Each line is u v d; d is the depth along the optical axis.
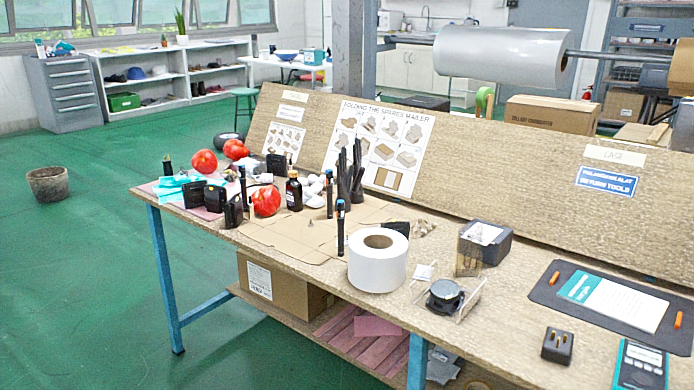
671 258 1.228
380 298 1.176
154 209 1.840
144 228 3.217
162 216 3.384
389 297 1.180
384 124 1.775
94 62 5.467
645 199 1.279
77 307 2.432
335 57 2.051
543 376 0.945
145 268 2.764
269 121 2.115
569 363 0.978
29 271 2.737
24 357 2.110
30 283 2.628
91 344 2.183
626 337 1.051
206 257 2.875
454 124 1.618
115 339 2.213
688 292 1.206
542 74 1.607
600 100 5.570
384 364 1.825
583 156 1.380
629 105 5.020
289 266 1.312
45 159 4.480
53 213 3.427
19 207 3.519
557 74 1.611
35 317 2.361
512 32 1.666
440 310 1.119
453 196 1.580
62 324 2.312
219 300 2.230
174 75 6.230
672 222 1.239
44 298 2.503
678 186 1.244
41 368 2.050
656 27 4.661
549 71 1.586
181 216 1.610
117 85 5.665
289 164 1.857
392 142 1.743
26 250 2.952
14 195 3.718
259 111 2.161
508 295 1.190
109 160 4.461
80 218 3.354
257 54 5.468
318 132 1.948
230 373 2.018
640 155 1.301
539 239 1.395
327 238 1.449
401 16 6.934
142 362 2.078
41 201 3.596
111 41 5.889
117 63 5.951
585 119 1.997
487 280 1.250
